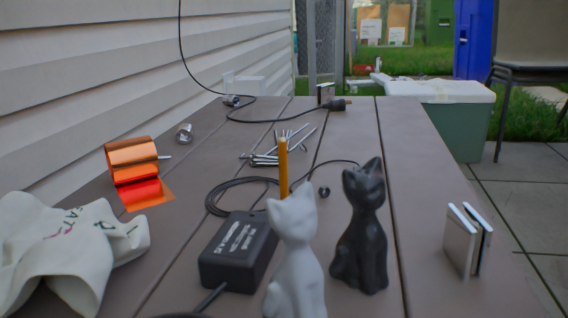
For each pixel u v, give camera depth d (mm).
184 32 1092
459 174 536
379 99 978
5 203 409
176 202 495
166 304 321
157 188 535
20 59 559
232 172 578
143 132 909
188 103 1151
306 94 3374
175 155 658
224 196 505
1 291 294
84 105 704
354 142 680
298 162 604
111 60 767
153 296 331
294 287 272
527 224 1450
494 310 298
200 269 328
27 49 574
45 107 619
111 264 303
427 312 300
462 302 308
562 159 2017
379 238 308
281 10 2478
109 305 322
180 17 1085
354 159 606
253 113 900
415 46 6649
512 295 312
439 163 576
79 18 672
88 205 404
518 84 3511
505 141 2319
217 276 325
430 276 339
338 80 3686
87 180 712
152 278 354
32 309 320
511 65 1947
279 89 2474
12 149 548
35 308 321
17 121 566
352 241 317
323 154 632
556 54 2160
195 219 452
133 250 347
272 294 281
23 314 315
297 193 267
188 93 1127
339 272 328
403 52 5867
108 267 298
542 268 1208
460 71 4066
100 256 294
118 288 342
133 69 844
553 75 2044
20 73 556
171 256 385
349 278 330
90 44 710
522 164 1980
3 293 292
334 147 661
